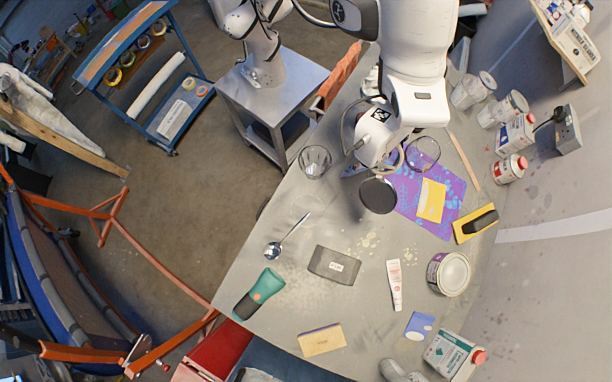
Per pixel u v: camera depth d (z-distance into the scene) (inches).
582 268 7.77
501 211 22.73
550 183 15.24
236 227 57.29
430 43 6.77
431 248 21.84
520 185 20.78
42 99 23.29
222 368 18.02
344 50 71.35
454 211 22.65
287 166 52.23
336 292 20.91
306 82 34.79
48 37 47.59
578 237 9.37
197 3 81.97
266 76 32.05
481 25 52.46
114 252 54.67
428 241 22.01
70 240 54.65
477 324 17.53
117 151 62.48
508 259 18.18
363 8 7.30
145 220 57.27
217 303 20.48
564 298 8.49
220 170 60.74
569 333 6.15
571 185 11.82
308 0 76.52
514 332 12.10
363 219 22.54
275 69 31.28
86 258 53.58
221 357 19.85
